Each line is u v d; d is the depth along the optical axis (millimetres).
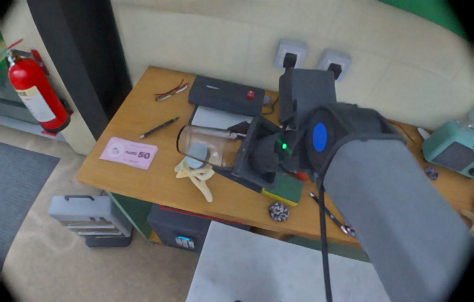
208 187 594
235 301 411
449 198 649
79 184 1482
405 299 102
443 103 719
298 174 601
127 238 1298
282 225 556
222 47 746
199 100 635
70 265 1194
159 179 592
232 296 424
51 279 1134
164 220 877
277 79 803
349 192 155
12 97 1863
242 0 616
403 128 809
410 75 676
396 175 137
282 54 687
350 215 155
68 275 1163
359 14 577
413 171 142
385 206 126
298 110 244
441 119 773
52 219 1325
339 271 467
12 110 1614
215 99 628
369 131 186
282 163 295
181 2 649
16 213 1301
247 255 471
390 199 125
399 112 799
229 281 439
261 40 701
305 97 262
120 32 764
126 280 1195
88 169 586
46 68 968
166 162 624
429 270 93
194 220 890
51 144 1632
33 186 1421
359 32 615
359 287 450
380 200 130
